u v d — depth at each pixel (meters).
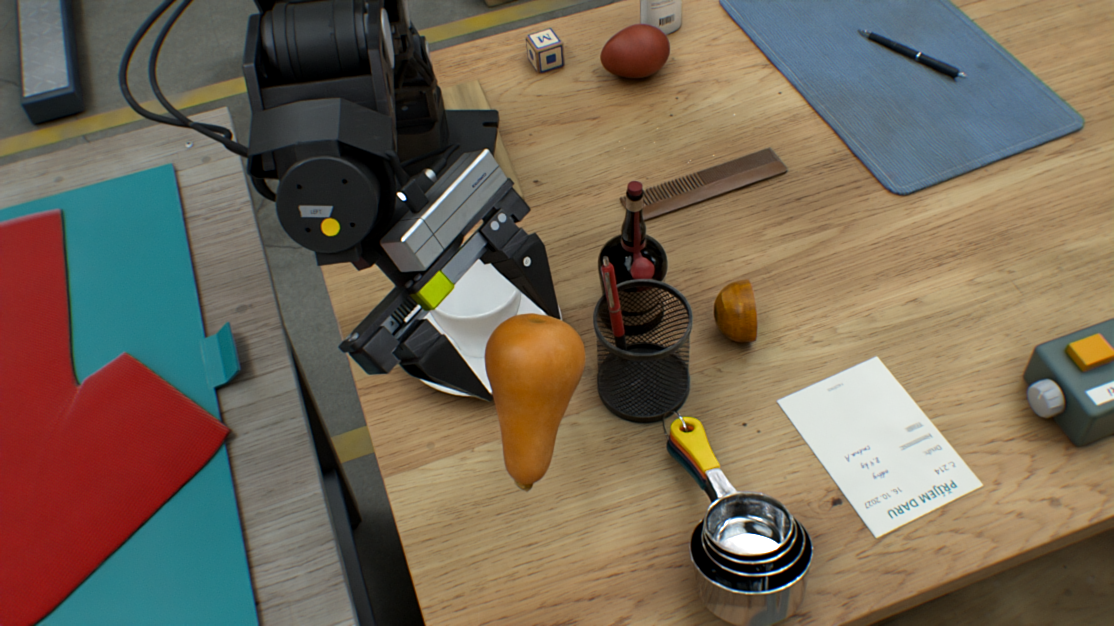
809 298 1.038
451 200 0.672
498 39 1.320
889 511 0.890
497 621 0.848
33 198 1.182
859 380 0.974
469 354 1.002
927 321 1.013
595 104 1.234
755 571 0.802
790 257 1.073
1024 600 1.502
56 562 0.888
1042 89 1.205
